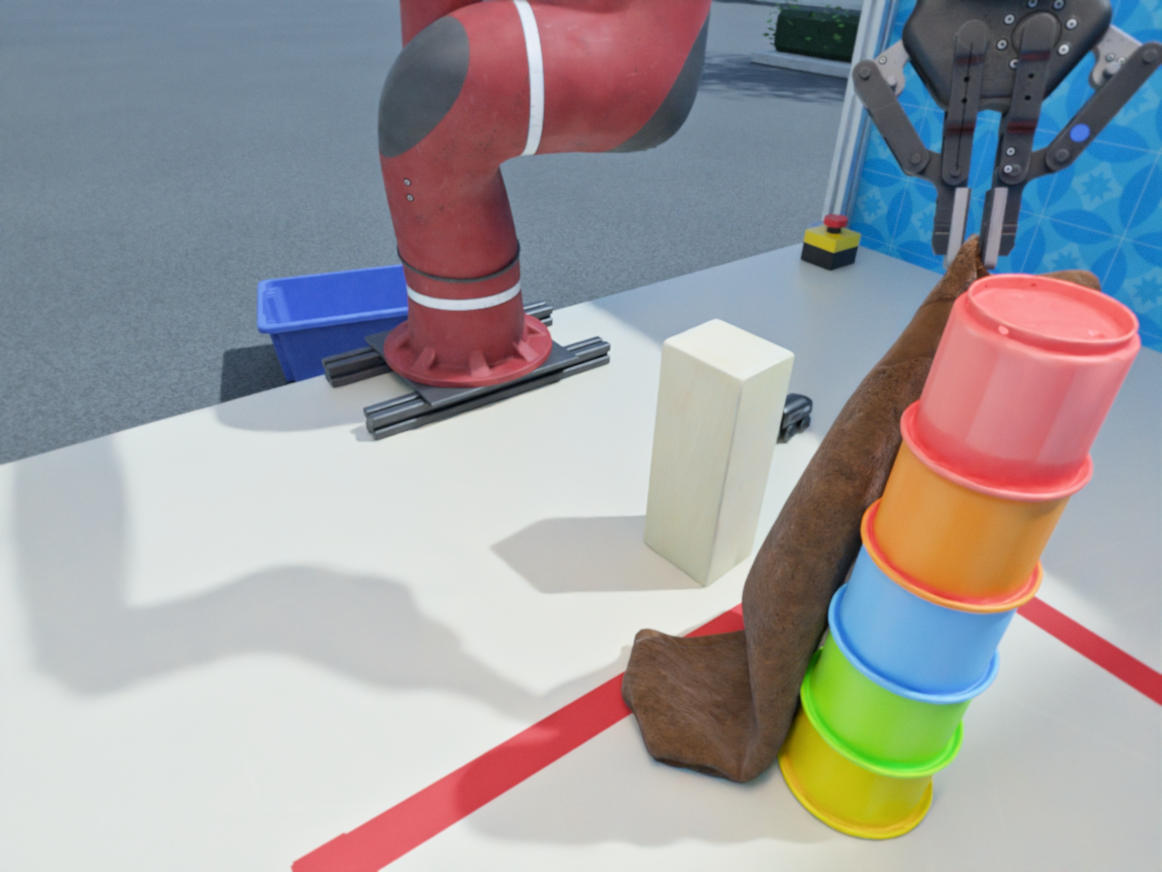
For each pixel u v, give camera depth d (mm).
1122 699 540
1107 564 660
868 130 1262
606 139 699
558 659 564
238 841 446
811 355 990
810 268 1259
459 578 635
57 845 441
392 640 577
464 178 714
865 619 386
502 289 828
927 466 321
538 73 632
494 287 819
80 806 462
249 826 454
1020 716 527
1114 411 881
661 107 686
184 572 635
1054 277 345
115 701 526
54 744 497
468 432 823
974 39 318
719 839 452
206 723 513
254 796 470
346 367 894
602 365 955
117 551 655
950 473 312
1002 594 340
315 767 487
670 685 517
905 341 364
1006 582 335
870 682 394
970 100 326
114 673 546
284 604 606
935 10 328
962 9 324
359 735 507
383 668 555
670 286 1182
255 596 613
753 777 460
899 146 345
